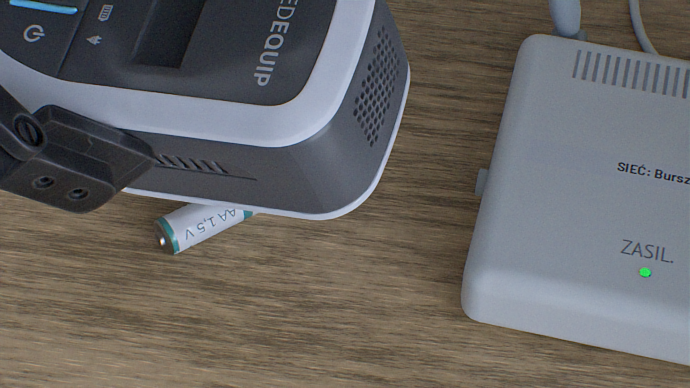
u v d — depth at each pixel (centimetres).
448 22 64.0
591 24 64.1
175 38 43.1
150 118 42.1
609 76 57.8
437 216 57.5
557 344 54.0
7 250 56.1
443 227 57.2
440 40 63.4
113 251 56.2
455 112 60.8
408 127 60.3
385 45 43.4
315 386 52.7
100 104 42.7
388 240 56.7
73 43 43.7
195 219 55.5
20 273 55.5
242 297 55.0
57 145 41.3
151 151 43.1
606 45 63.4
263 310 54.6
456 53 62.9
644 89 57.3
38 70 43.6
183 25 43.2
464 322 54.5
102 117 42.7
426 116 60.7
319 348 53.7
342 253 56.3
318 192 43.0
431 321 54.5
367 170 43.6
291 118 40.7
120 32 43.5
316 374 53.0
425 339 54.0
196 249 56.3
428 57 62.7
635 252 52.5
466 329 54.3
